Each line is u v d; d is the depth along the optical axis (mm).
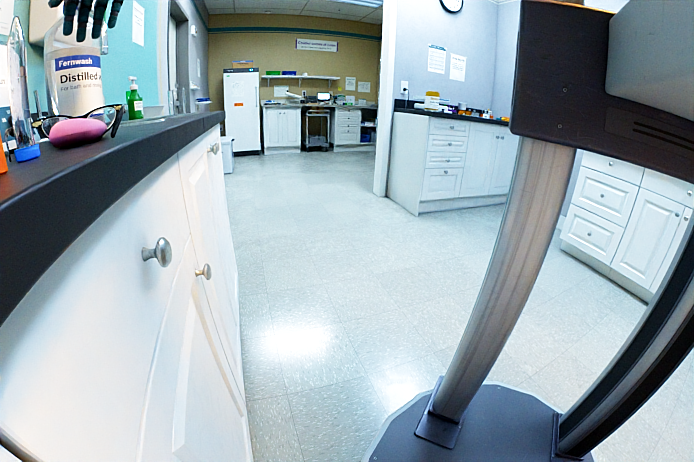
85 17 205
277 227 2089
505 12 2285
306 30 4605
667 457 348
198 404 294
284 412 782
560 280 1466
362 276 1543
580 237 1611
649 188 1077
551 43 217
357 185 3176
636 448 446
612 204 1344
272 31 4424
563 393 761
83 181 104
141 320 199
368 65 5268
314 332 1140
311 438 701
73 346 101
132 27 1165
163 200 308
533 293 1366
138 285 208
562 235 1760
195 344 357
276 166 3969
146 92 1544
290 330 1143
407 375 937
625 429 531
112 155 136
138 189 231
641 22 107
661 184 996
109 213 170
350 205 2571
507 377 883
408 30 2219
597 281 1421
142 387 167
